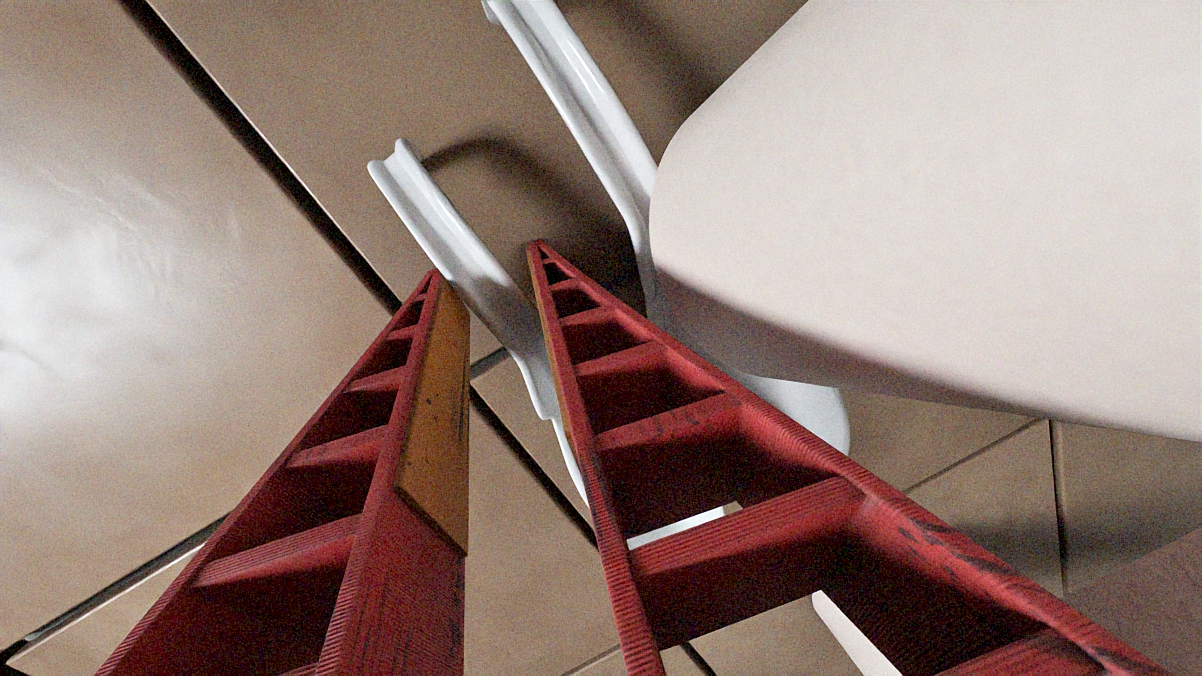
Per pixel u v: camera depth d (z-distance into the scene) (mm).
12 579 137
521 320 108
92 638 151
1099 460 203
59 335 112
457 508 65
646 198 102
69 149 98
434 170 111
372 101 103
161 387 121
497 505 156
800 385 124
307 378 127
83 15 89
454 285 99
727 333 81
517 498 157
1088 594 551
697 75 112
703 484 58
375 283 124
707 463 54
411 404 62
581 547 171
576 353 75
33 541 133
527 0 87
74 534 134
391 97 103
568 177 117
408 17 98
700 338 92
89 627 149
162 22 98
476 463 148
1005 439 189
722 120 68
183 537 141
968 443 184
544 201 118
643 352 60
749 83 64
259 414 129
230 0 92
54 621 155
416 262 119
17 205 100
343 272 117
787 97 53
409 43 100
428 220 97
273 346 122
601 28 105
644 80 111
